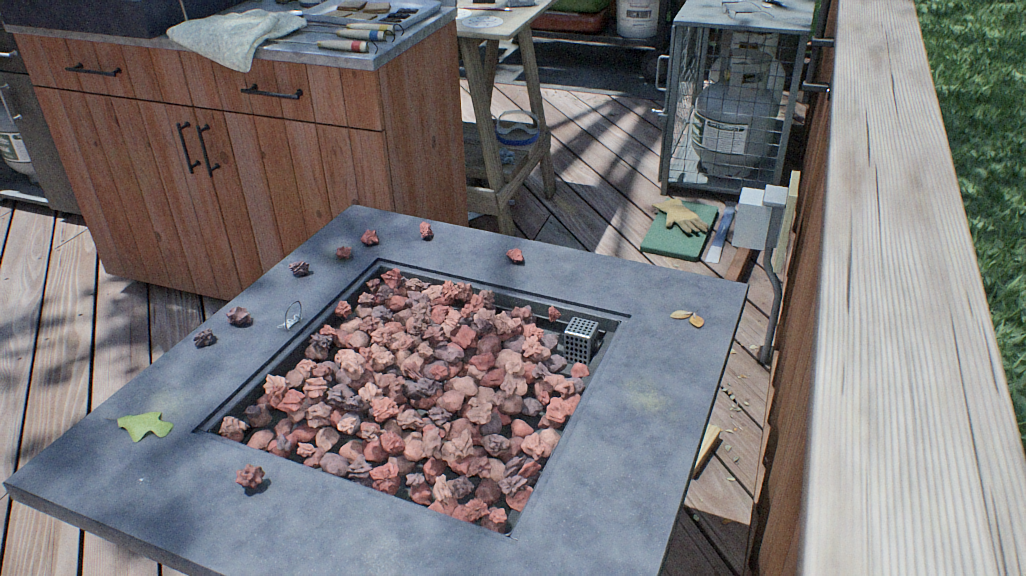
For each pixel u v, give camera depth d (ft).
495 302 4.365
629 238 9.003
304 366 3.688
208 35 5.874
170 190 7.104
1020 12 23.735
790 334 5.523
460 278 4.443
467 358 3.910
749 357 7.165
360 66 5.626
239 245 7.183
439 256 4.615
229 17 6.230
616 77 13.590
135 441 3.381
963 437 1.778
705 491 5.861
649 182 10.193
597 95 12.905
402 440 3.359
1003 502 1.621
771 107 9.336
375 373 3.690
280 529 2.976
